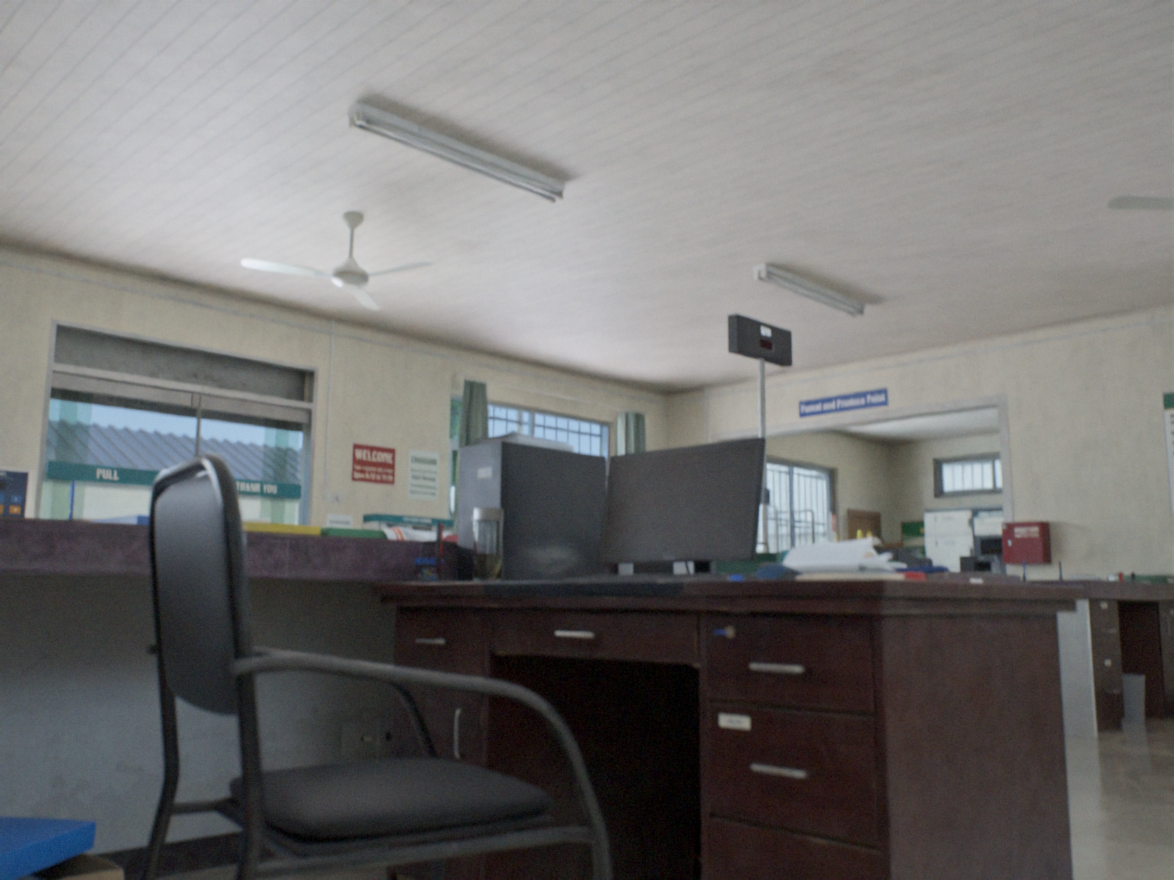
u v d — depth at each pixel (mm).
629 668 2493
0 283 6276
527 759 2239
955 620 1718
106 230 6067
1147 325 7407
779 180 5262
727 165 5087
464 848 1401
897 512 13637
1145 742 5425
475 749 2187
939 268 6616
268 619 2916
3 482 5890
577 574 2642
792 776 1593
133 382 6786
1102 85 4272
